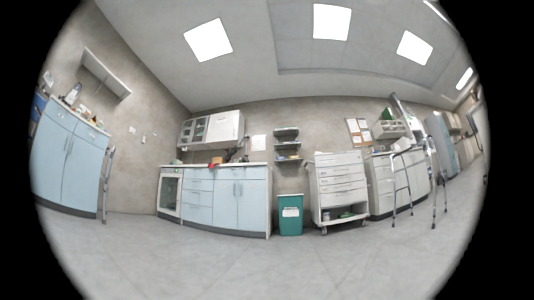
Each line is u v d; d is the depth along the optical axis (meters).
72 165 0.289
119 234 0.491
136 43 0.982
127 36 0.784
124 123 1.224
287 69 2.025
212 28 1.173
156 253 0.516
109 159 0.705
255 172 1.498
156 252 0.529
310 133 2.150
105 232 0.380
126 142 1.269
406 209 0.913
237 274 0.513
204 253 0.740
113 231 0.473
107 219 0.591
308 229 1.479
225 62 1.741
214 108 2.838
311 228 1.508
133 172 1.356
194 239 1.005
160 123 1.979
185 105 2.649
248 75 2.018
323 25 1.157
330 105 2.272
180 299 0.209
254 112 2.548
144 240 0.622
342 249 0.680
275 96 2.514
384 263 0.290
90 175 0.486
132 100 1.326
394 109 1.904
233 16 1.048
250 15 1.050
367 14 0.727
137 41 0.960
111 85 0.838
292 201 1.416
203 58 1.616
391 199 1.017
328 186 1.288
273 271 0.553
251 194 1.411
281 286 0.394
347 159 1.352
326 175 1.337
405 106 1.839
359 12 0.760
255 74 2.000
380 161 1.236
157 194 1.762
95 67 0.479
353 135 1.947
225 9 0.942
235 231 1.337
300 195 1.409
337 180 1.288
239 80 2.118
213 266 0.571
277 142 2.198
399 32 0.666
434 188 0.324
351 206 1.491
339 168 1.332
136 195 1.334
